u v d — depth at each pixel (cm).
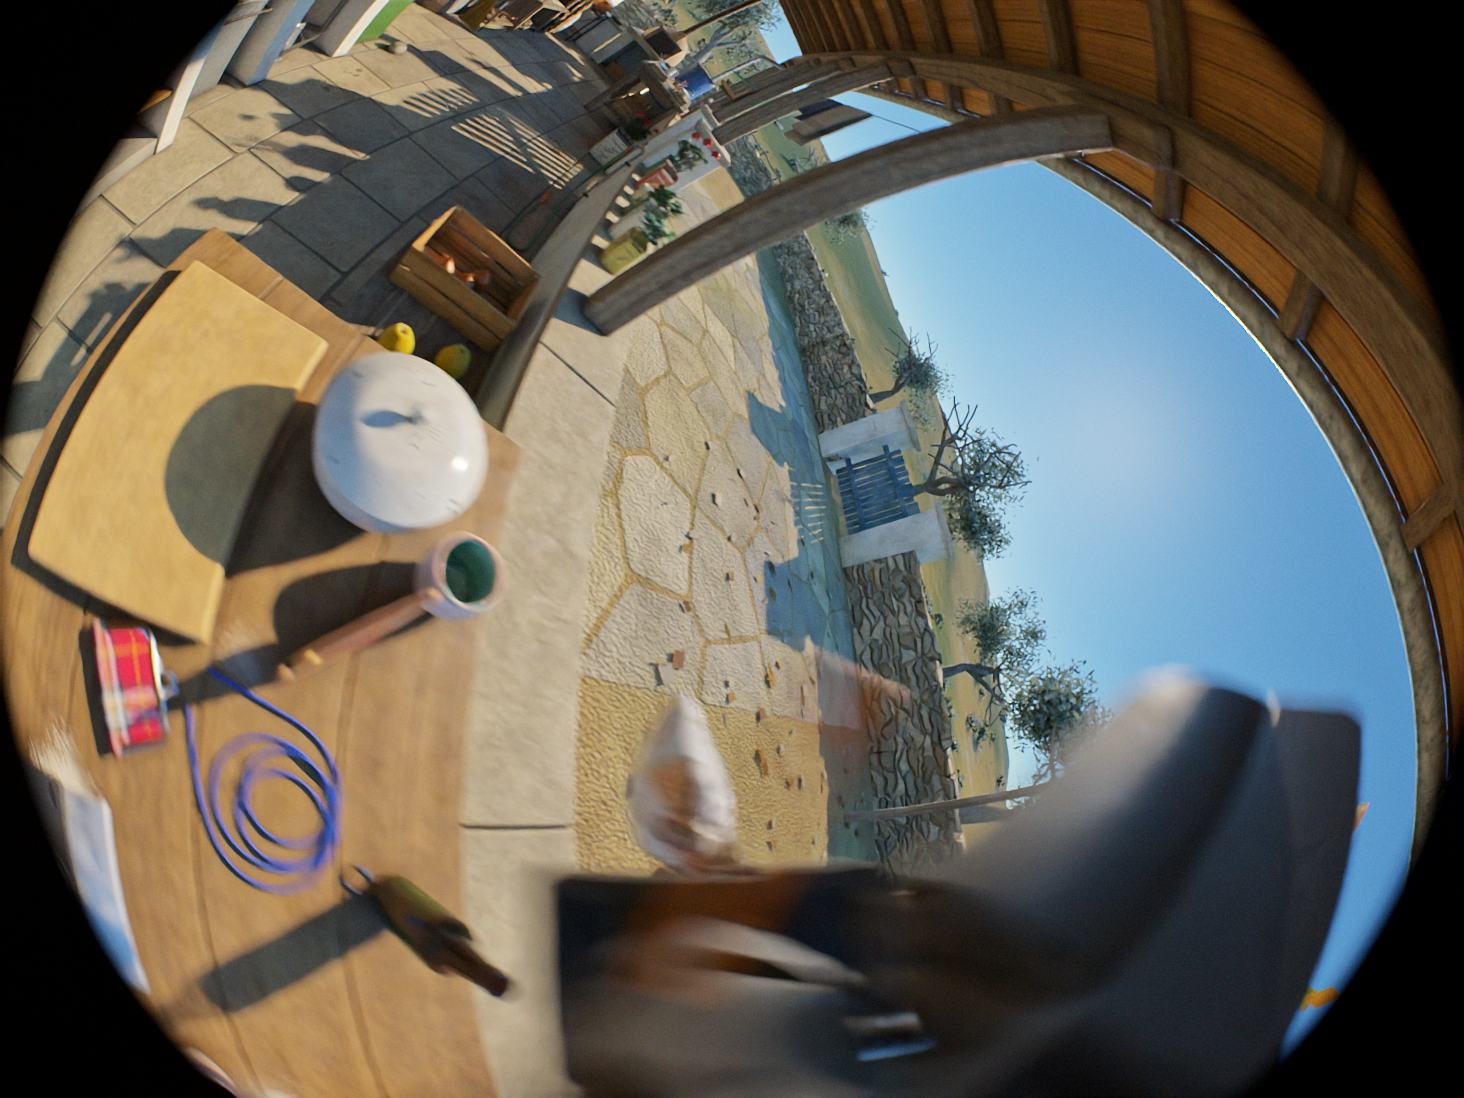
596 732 154.0
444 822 35.7
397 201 105.3
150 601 13.0
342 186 79.9
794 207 84.2
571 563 86.8
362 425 28.9
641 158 196.5
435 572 37.2
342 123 69.0
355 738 30.6
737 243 93.3
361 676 33.3
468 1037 22.7
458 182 136.0
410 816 32.6
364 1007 16.0
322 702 28.6
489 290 101.5
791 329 822.1
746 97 227.2
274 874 16.8
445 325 87.3
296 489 30.1
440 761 38.3
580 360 104.7
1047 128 52.8
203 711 16.7
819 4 188.3
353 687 32.1
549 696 72.5
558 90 231.2
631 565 201.1
